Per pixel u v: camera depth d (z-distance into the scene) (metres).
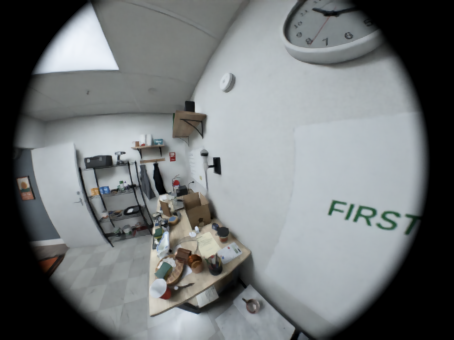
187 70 0.625
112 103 0.658
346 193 0.050
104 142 0.829
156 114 1.353
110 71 0.294
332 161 0.066
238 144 0.418
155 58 0.393
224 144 0.518
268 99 0.247
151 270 0.232
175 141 1.641
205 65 0.600
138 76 0.498
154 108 1.181
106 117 0.790
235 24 0.212
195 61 0.533
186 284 0.202
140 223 1.156
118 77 0.392
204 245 0.463
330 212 0.064
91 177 0.693
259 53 0.204
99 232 0.575
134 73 0.446
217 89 0.499
